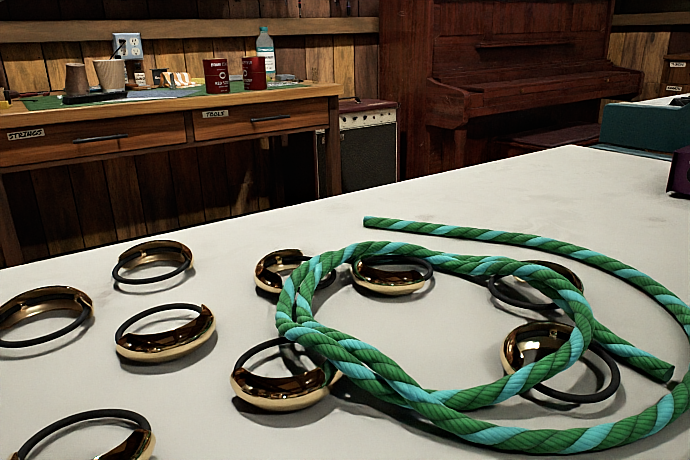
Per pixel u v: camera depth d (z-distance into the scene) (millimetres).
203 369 293
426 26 2425
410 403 244
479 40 2643
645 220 497
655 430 234
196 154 2424
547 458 227
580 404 258
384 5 2632
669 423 239
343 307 355
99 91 1928
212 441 241
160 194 2366
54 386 282
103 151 1605
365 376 255
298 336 278
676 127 805
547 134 2773
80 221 2209
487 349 304
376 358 256
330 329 283
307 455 232
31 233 2117
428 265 392
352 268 381
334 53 2665
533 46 2880
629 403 258
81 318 329
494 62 2742
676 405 242
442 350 304
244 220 524
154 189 2345
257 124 1865
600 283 379
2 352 313
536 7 2810
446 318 338
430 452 231
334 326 332
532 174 661
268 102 1865
